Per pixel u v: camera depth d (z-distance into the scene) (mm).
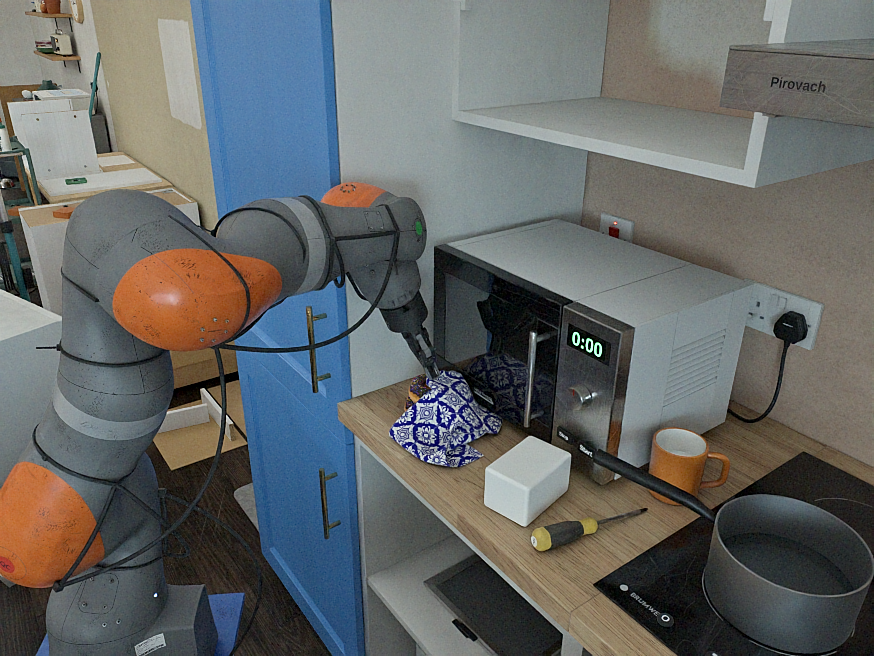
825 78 647
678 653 834
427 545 1626
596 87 1434
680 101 1306
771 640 836
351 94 1140
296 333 1490
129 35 4182
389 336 1365
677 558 975
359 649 1643
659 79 1331
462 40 1207
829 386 1207
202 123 3506
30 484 870
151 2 3693
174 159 4053
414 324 1179
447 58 1223
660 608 895
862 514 1062
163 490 1069
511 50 1276
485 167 1358
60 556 897
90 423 839
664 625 868
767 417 1312
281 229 882
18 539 876
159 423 906
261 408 1819
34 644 1936
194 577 2164
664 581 936
